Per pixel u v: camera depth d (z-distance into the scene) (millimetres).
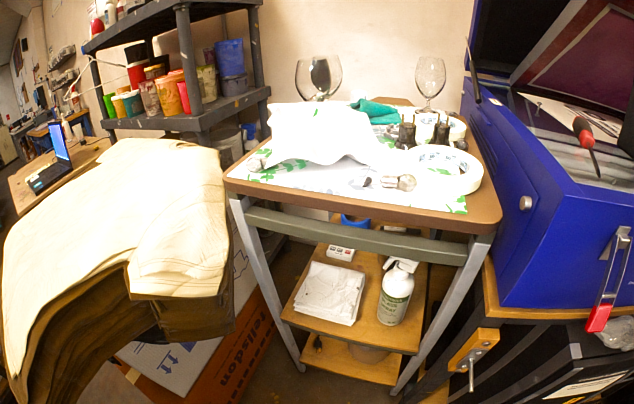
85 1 1090
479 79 698
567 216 180
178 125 707
